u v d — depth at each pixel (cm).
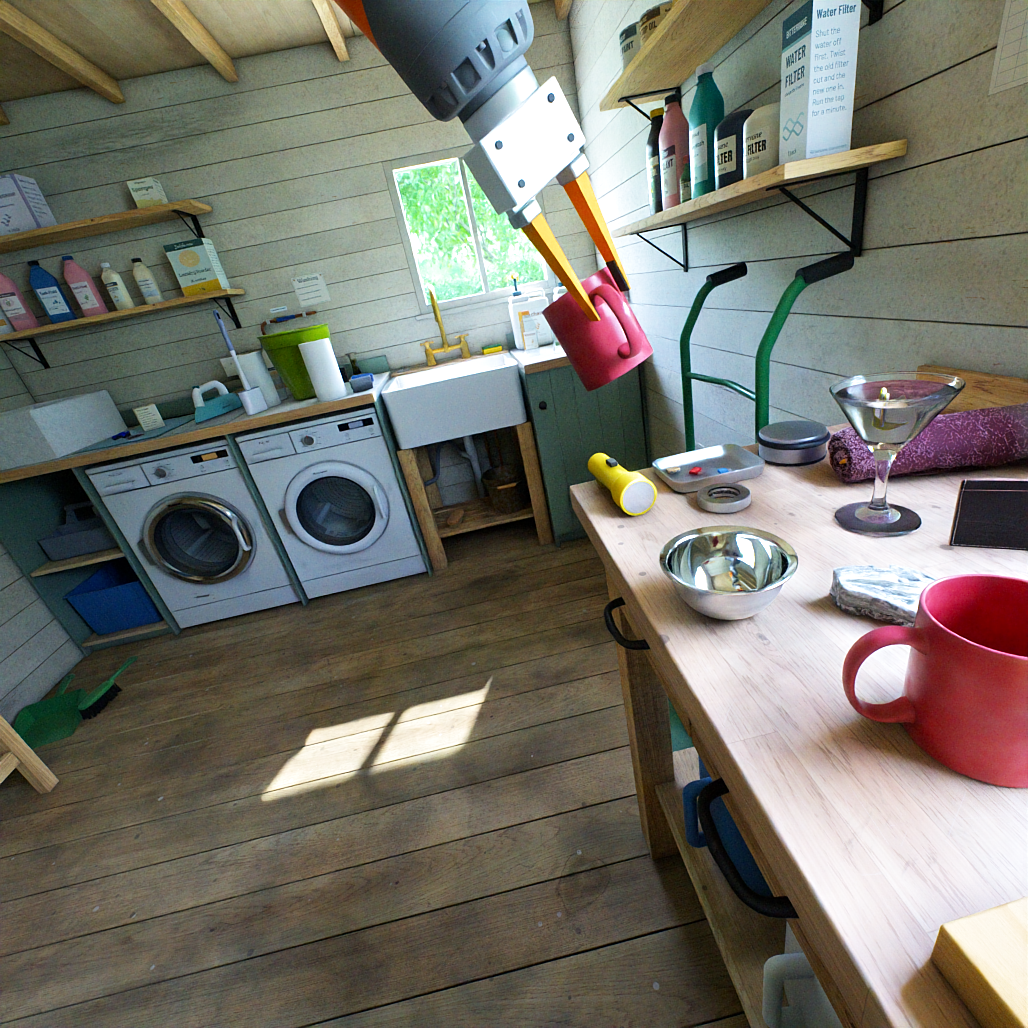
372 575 244.6
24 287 224.9
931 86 71.8
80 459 198.9
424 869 120.1
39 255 220.9
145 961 113.5
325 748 159.8
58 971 115.0
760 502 65.4
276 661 206.7
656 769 100.1
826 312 102.4
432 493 282.9
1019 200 64.2
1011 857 26.3
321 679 190.9
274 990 103.8
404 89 214.3
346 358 254.7
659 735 96.2
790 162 76.1
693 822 81.6
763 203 114.1
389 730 161.6
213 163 216.0
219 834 139.1
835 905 25.9
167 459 209.2
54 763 177.1
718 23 102.4
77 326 223.7
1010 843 26.8
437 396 213.7
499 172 38.8
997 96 64.0
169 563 224.2
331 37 190.7
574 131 40.6
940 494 59.0
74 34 171.9
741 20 103.3
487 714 159.9
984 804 28.8
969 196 70.1
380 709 170.8
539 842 120.8
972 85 66.5
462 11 32.2
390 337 253.5
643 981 94.1
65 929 123.4
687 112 136.9
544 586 219.3
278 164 219.0
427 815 132.5
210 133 211.7
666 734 96.3
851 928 24.9
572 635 186.5
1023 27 59.7
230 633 233.2
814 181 93.3
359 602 236.4
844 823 29.2
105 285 217.2
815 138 78.9
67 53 175.0
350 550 232.3
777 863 30.4
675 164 125.8
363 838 130.1
